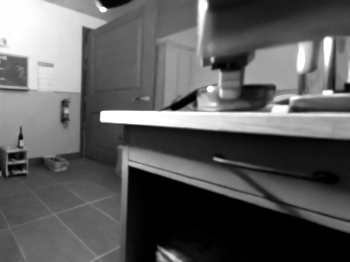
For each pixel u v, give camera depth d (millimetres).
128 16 2123
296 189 304
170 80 2753
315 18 117
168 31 3239
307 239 567
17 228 1098
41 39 2354
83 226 1119
